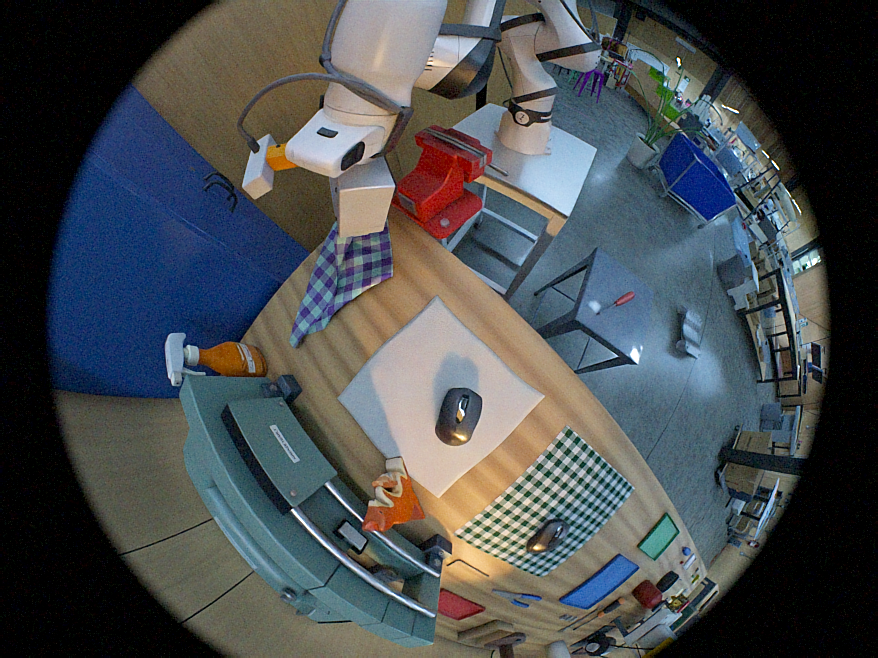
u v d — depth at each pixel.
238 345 0.320
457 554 0.274
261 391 0.287
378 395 0.347
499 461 0.311
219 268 0.264
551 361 0.336
